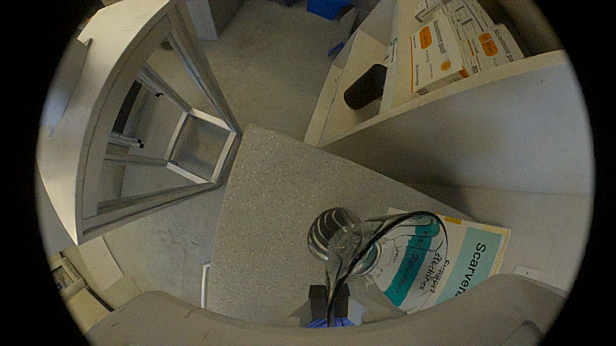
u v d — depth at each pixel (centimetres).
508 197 23.7
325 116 99.6
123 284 58.6
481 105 11.2
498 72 6.7
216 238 13.9
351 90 54.7
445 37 17.1
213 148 92.6
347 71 62.0
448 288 8.5
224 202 14.2
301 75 108.4
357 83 50.4
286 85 105.4
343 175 17.7
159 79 39.3
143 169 75.4
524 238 15.6
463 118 15.0
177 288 81.1
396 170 52.4
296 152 16.1
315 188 16.8
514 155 13.3
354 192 18.2
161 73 74.5
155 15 7.0
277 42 101.6
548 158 6.8
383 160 46.9
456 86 12.1
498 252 6.3
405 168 46.4
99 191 42.7
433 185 52.2
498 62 12.2
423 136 24.5
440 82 20.0
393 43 27.3
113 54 5.3
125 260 64.2
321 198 17.0
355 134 35.4
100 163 9.3
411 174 50.2
